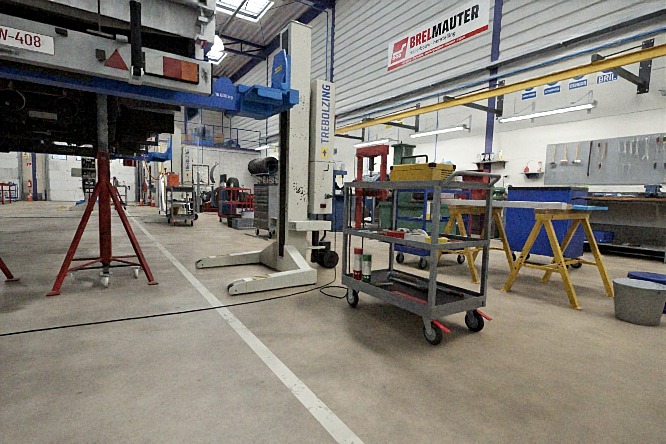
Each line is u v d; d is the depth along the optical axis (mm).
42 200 19535
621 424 1295
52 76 2425
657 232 5354
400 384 1510
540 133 6720
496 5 7421
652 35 5369
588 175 6022
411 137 9507
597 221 5982
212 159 17239
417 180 1916
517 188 4422
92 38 2312
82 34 2283
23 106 3373
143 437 1151
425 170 1936
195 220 9579
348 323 2206
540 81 5100
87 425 1204
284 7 13994
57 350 1748
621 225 5713
